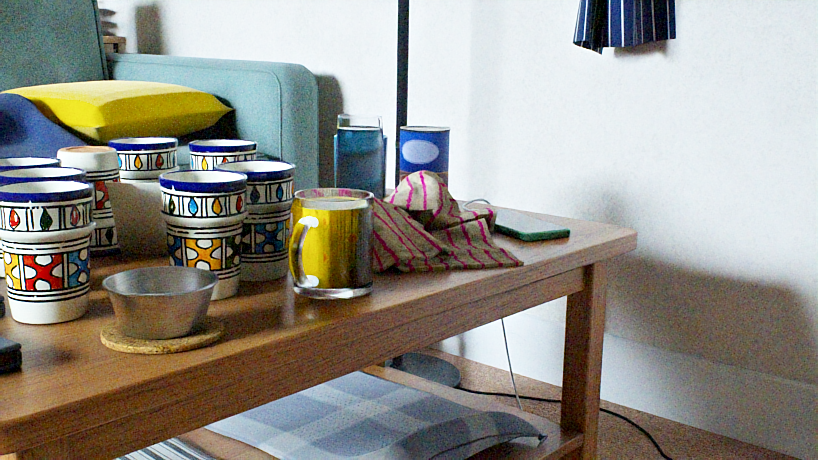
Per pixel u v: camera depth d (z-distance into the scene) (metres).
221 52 2.428
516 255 1.117
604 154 1.744
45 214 0.803
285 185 0.968
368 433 1.266
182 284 0.839
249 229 0.963
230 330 0.823
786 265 1.554
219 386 0.812
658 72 1.653
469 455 1.191
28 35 2.230
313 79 2.093
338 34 2.147
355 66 2.126
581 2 1.596
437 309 0.958
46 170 0.953
